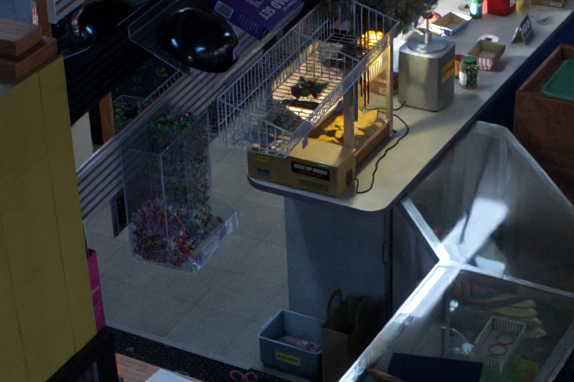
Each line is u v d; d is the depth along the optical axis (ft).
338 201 19.029
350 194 19.175
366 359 16.580
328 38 16.896
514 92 22.862
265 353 21.365
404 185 19.386
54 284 11.706
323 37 18.463
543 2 24.211
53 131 11.105
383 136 20.161
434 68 20.619
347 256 20.945
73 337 12.175
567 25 24.503
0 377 11.313
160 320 22.446
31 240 11.243
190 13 12.666
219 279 23.370
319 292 21.538
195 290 23.111
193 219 13.767
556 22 23.721
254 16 13.278
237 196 25.424
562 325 22.575
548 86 21.606
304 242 21.138
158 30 12.722
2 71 10.597
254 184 19.434
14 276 11.153
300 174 19.101
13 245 11.034
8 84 10.538
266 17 13.349
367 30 17.518
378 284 20.986
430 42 20.764
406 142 20.325
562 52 22.481
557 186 21.710
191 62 12.618
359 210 18.899
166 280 23.319
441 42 20.824
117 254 23.899
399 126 20.696
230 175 26.000
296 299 21.804
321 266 21.250
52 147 11.152
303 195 19.149
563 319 22.701
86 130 25.335
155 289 23.112
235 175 26.003
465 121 20.859
